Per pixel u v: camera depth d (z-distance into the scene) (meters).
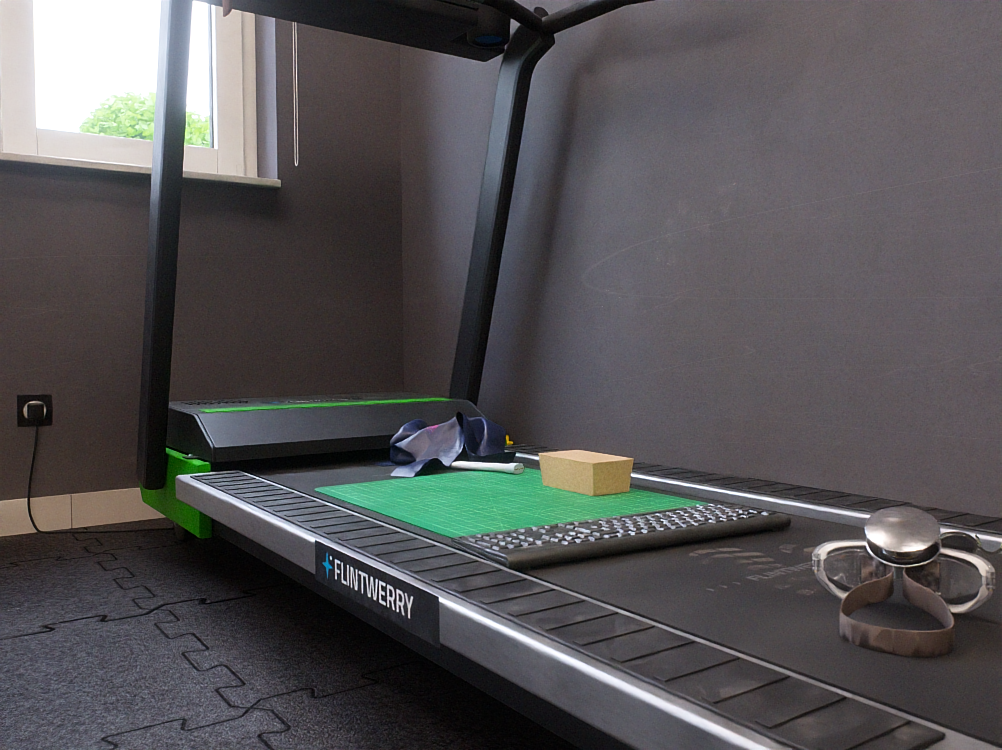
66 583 1.687
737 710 0.568
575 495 1.439
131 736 1.027
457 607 0.809
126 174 2.251
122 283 2.256
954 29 1.292
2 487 2.113
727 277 1.656
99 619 1.465
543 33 1.931
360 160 2.626
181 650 1.314
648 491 1.484
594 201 1.964
